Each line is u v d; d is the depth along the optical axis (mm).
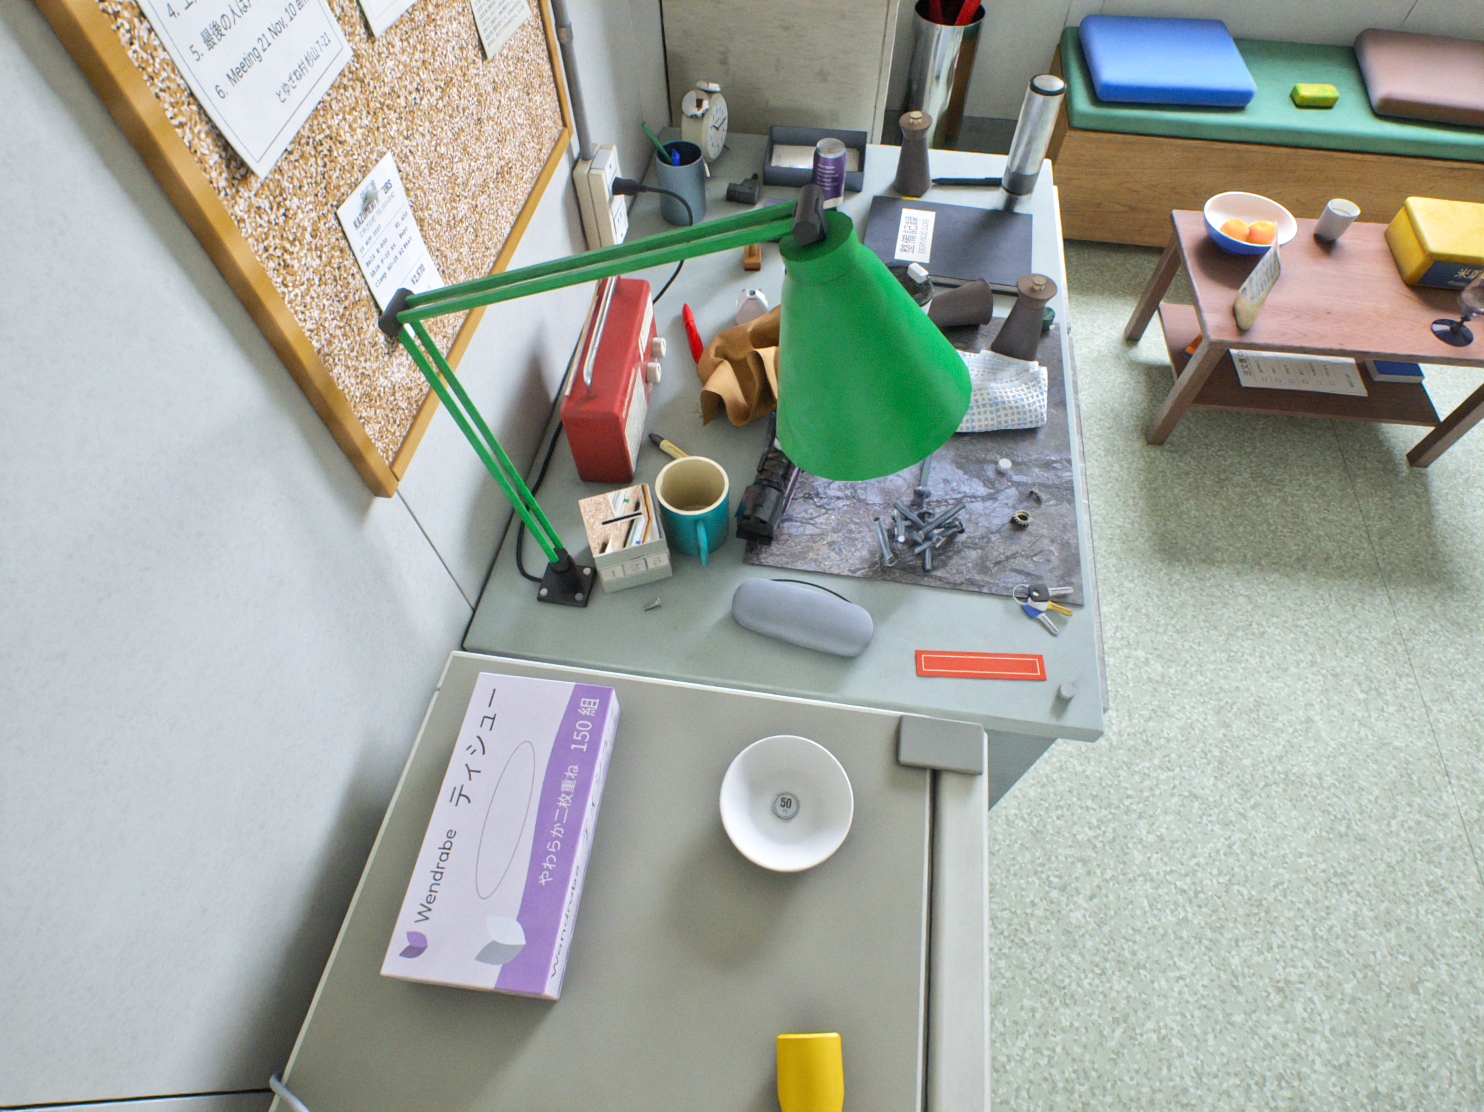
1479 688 1616
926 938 614
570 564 858
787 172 1305
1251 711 1587
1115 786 1504
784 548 932
